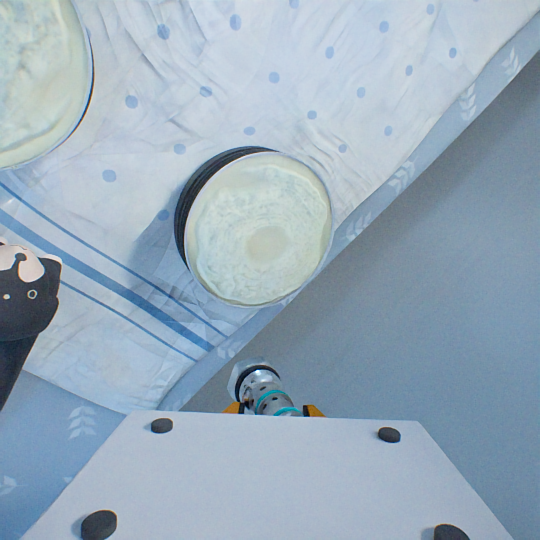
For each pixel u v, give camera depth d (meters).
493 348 0.294
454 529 0.067
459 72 0.251
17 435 0.214
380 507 0.075
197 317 0.234
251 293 0.211
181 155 0.197
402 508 0.074
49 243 0.185
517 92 0.489
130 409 0.236
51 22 0.132
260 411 0.161
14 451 0.217
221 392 0.439
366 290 0.414
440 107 0.257
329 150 0.234
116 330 0.216
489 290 0.328
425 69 0.242
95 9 0.160
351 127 0.234
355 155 0.242
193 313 0.232
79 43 0.139
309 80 0.212
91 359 0.214
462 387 0.288
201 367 0.252
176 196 0.202
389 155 0.253
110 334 0.215
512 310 0.305
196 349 0.242
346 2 0.205
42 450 0.224
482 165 0.437
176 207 0.200
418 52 0.235
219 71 0.190
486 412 0.267
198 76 0.187
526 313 0.297
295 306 0.464
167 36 0.175
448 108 0.264
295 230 0.208
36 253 0.184
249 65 0.195
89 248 0.194
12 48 0.129
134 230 0.200
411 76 0.239
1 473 0.218
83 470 0.082
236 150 0.195
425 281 0.375
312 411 0.168
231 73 0.193
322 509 0.073
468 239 0.378
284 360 0.415
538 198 0.362
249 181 0.188
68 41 0.137
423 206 0.450
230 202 0.185
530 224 0.348
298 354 0.409
